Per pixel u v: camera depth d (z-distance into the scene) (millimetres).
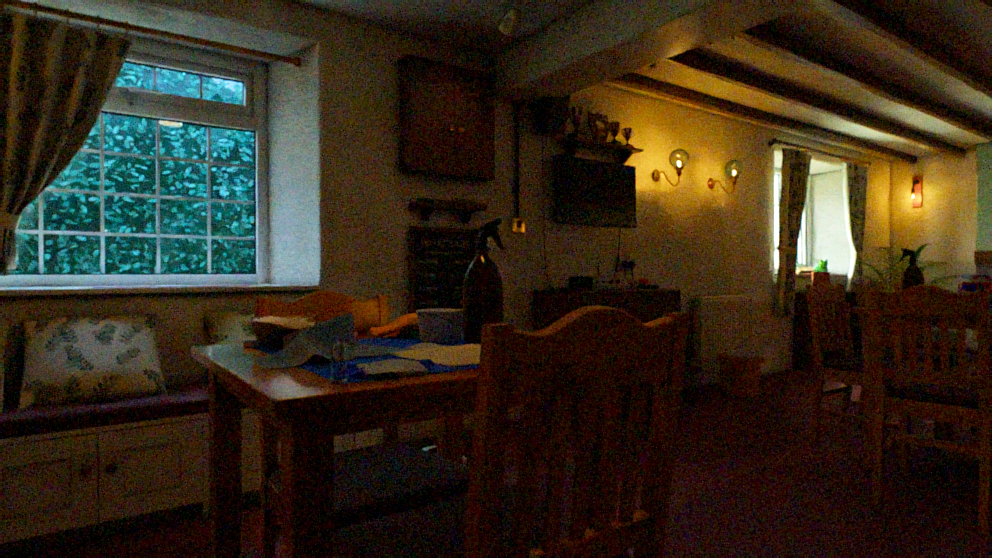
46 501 1894
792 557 1849
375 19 2978
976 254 5893
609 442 820
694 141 4595
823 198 6286
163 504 2081
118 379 2115
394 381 873
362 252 2991
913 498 2328
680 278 4499
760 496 2354
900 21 3026
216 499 1265
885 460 2803
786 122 4893
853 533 2017
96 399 2071
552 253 3736
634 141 4195
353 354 1150
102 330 2225
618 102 4093
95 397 2066
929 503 2277
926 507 2238
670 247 4430
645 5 2530
